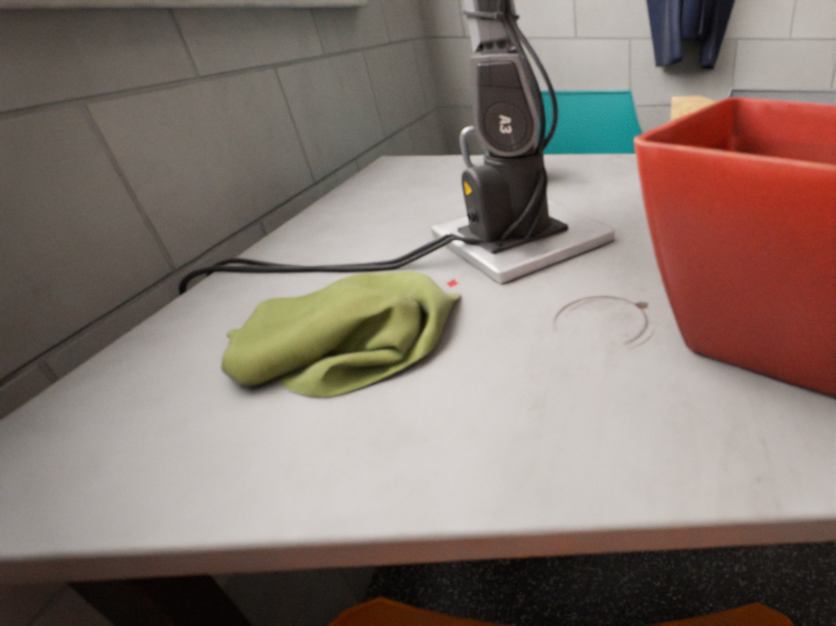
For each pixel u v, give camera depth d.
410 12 1.225
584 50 1.361
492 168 0.489
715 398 0.336
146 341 0.388
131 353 0.374
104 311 0.458
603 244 0.549
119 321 0.472
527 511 0.260
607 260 0.517
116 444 0.297
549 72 1.385
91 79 0.452
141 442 0.299
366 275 0.448
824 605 0.919
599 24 1.330
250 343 0.353
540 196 0.517
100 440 0.300
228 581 0.599
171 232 0.532
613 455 0.293
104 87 0.464
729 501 0.266
